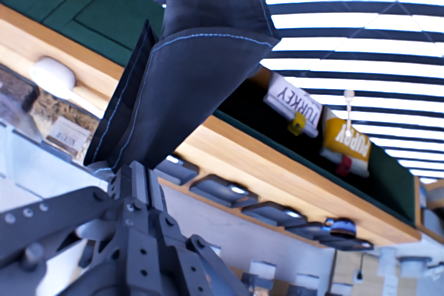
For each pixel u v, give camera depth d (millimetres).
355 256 1495
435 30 325
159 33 660
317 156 1631
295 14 397
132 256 74
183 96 154
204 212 1180
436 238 1205
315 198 784
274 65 509
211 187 952
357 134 1276
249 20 223
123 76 173
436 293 1904
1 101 648
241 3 227
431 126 497
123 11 631
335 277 1365
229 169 773
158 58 173
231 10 219
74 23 545
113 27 601
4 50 556
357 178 1406
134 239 81
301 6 381
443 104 435
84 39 546
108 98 619
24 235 54
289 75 519
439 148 545
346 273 1414
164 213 119
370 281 1488
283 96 1149
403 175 1128
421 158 602
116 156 158
